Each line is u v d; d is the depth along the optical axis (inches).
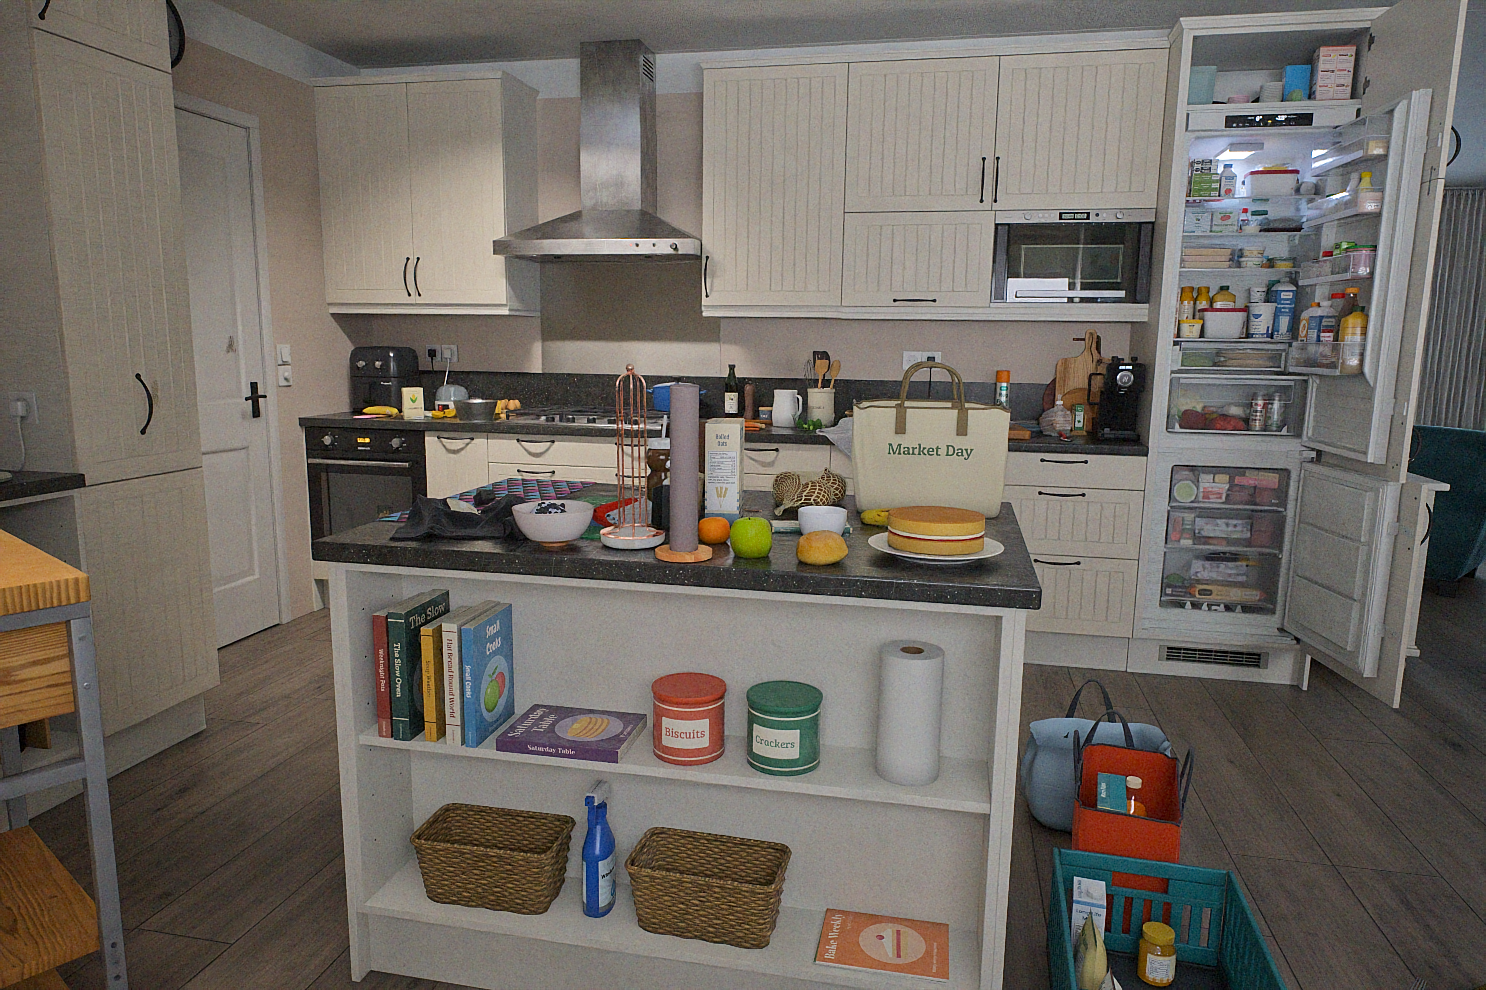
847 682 72.72
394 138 171.44
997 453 82.29
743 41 165.57
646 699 76.45
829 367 167.96
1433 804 109.95
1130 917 83.37
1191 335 148.24
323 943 82.28
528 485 98.22
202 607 121.34
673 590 66.42
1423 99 113.83
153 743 118.26
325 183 175.61
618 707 77.08
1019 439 151.18
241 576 162.39
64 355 101.06
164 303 113.18
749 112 157.90
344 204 175.48
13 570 49.31
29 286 100.55
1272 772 117.63
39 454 103.68
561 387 187.23
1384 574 123.08
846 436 152.55
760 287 161.97
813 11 149.93
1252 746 125.16
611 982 74.27
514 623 77.85
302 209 171.90
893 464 83.95
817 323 175.49
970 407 81.86
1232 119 136.30
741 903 70.26
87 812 50.88
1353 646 127.28
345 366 186.29
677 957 70.94
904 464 83.80
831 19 153.57
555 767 79.16
